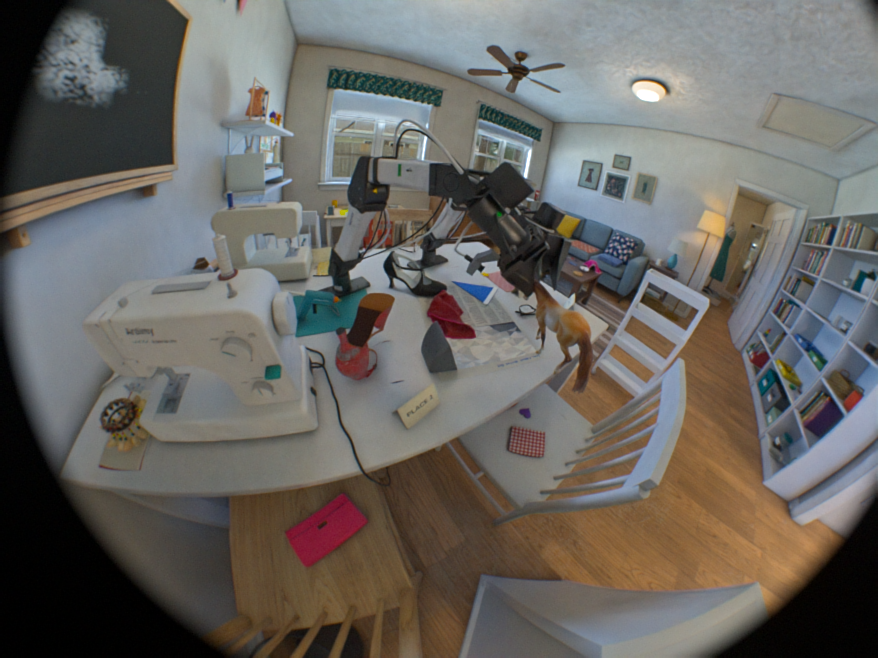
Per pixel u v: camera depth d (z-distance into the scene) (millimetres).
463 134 2903
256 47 606
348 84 1754
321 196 2190
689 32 525
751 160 1158
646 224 2598
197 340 118
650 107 1737
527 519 441
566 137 3593
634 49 972
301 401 228
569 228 3267
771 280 1089
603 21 831
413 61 2041
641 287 1022
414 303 674
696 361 1298
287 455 176
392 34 1416
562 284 2107
